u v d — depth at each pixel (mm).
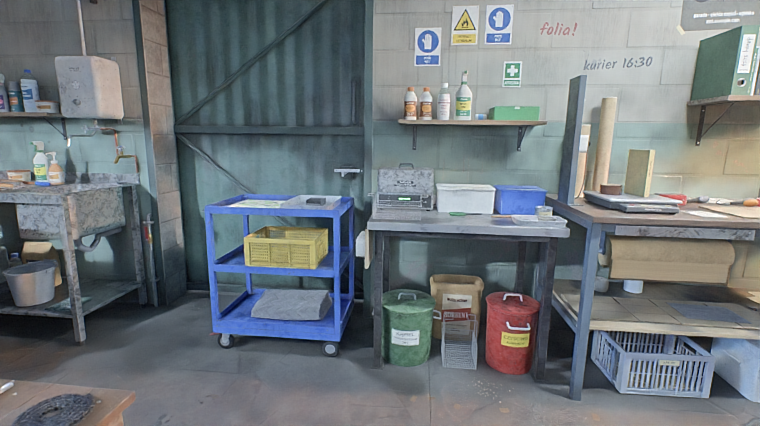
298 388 1856
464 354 2169
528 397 1812
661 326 1763
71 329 2393
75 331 2185
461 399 1792
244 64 2683
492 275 2448
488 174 2340
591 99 2201
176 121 2816
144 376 1934
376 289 1954
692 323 1774
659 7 2084
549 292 1857
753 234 1584
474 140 2314
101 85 2328
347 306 2399
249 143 2775
